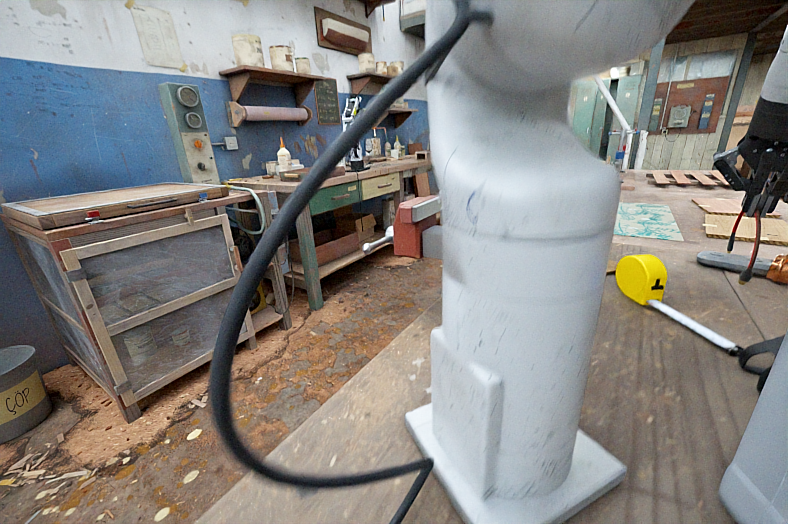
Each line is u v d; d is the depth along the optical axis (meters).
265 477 0.121
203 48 2.152
